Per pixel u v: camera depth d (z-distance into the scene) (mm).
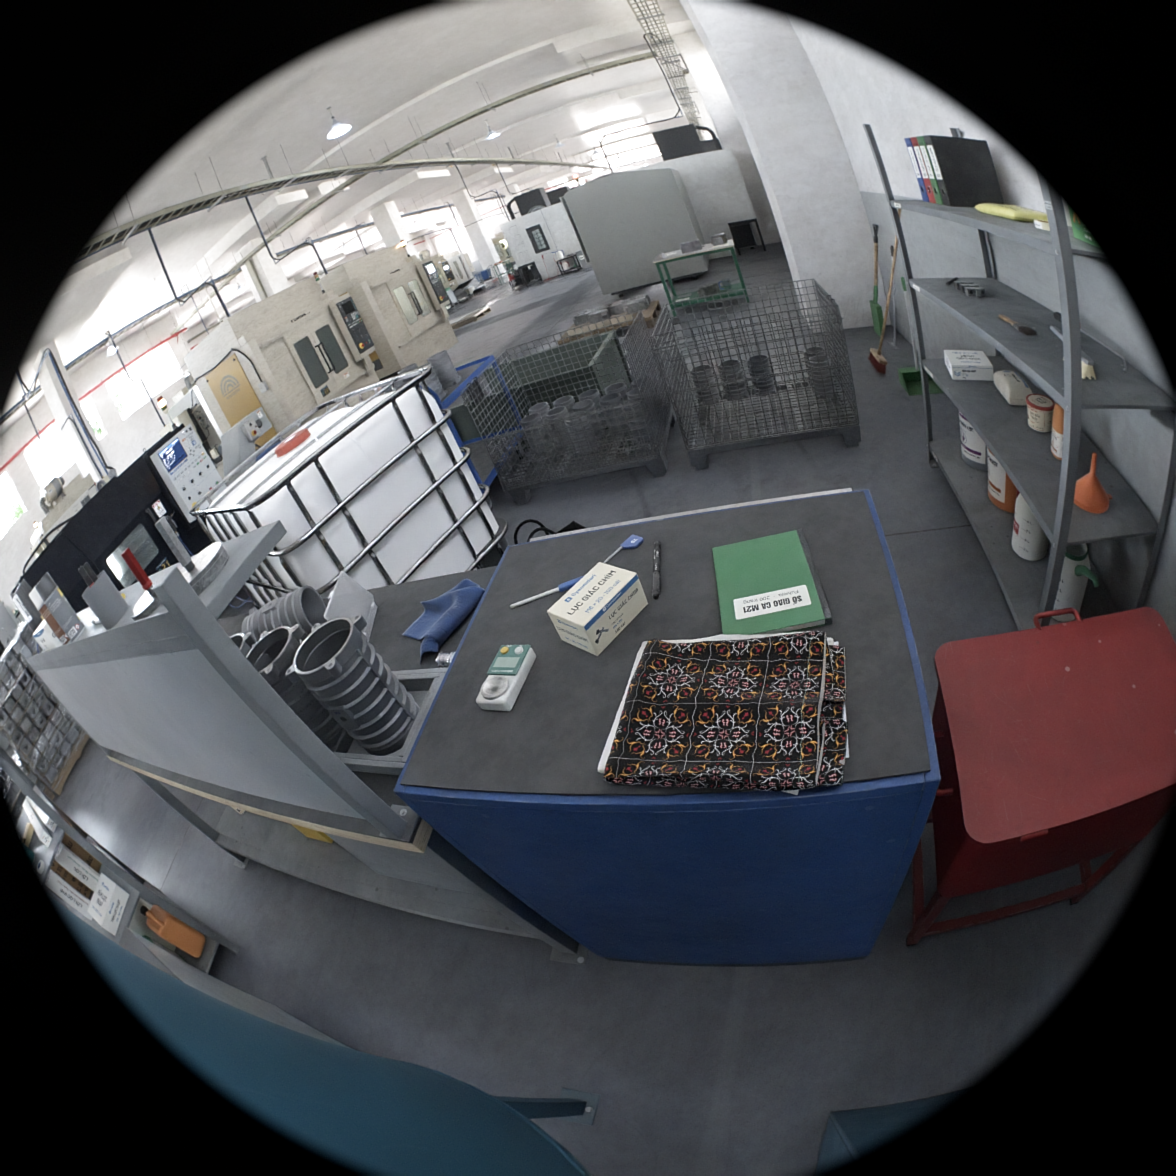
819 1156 634
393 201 17444
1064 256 648
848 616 721
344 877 1606
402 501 2238
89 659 817
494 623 984
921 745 539
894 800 541
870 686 626
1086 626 750
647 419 3281
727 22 2459
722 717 648
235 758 851
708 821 630
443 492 2409
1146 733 537
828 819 587
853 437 2821
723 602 811
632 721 680
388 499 2180
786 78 2788
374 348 6420
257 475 2255
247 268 11736
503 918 1361
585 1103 999
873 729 582
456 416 4236
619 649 831
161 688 751
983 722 738
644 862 753
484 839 812
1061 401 928
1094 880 774
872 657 656
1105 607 1356
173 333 13741
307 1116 253
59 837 1040
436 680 1081
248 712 686
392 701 999
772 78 2826
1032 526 1581
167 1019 235
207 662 622
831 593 763
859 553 801
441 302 7873
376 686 970
